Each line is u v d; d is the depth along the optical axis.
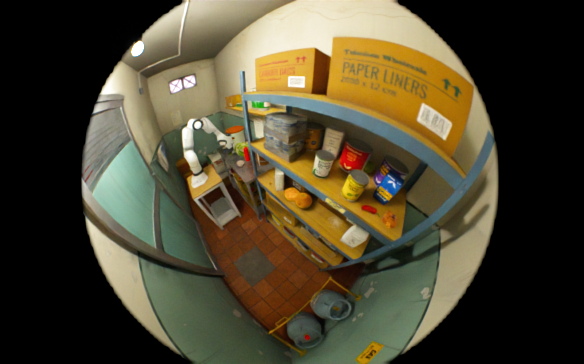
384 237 0.349
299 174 0.578
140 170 0.505
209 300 0.482
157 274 0.246
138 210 0.350
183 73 1.069
